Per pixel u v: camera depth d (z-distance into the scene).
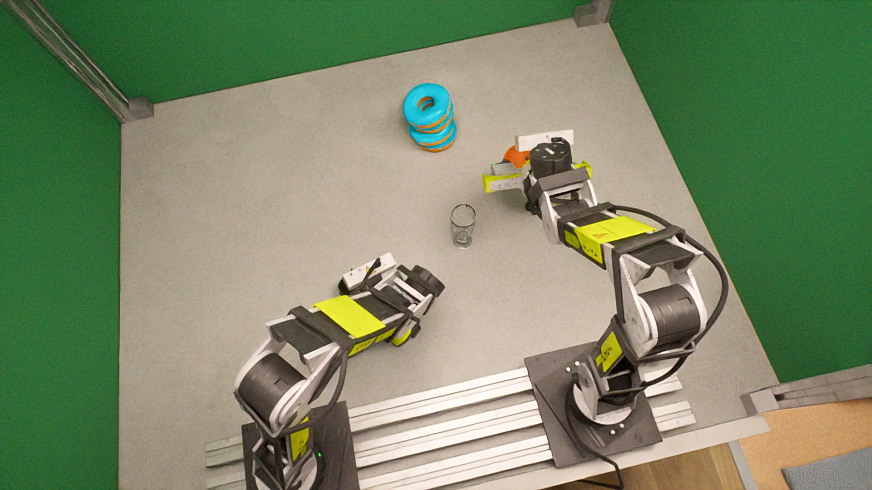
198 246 1.096
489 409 0.948
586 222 0.692
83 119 1.074
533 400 0.913
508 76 1.230
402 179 1.136
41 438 0.775
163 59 1.131
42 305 0.838
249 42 1.141
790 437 1.634
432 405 0.916
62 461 0.806
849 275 0.739
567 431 0.871
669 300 0.536
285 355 1.001
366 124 1.195
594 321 1.001
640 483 1.602
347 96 1.227
